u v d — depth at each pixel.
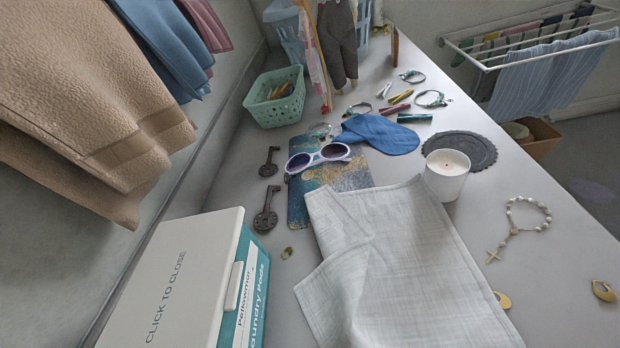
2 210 0.212
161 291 0.211
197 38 0.397
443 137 0.423
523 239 0.273
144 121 0.283
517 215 0.294
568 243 0.259
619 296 0.218
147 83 0.275
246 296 0.238
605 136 1.331
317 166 0.454
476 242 0.284
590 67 0.901
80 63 0.222
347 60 0.585
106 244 0.292
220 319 0.186
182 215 0.404
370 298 0.269
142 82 0.272
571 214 0.279
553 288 0.235
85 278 0.264
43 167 0.206
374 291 0.274
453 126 0.439
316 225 0.346
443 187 0.308
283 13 0.608
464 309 0.239
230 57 0.733
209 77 0.516
